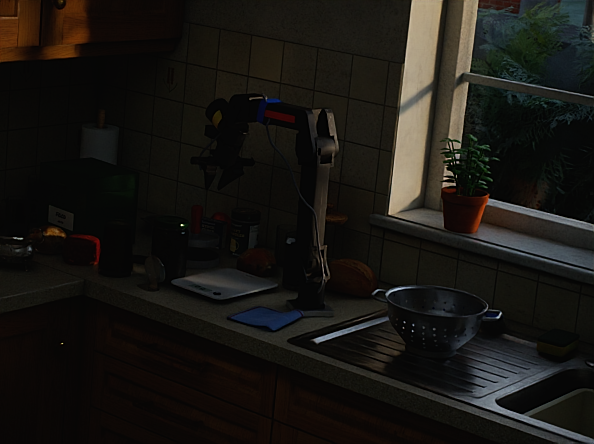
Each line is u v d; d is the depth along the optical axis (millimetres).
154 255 3568
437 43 3795
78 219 3835
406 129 3769
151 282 3592
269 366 3323
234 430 3418
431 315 3191
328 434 3243
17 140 4162
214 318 3397
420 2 3695
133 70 4266
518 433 2898
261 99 3564
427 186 3895
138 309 3502
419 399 3034
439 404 3005
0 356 3492
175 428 3529
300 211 3470
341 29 3805
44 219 3938
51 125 4253
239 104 3571
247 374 3371
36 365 3599
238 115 3584
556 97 3666
